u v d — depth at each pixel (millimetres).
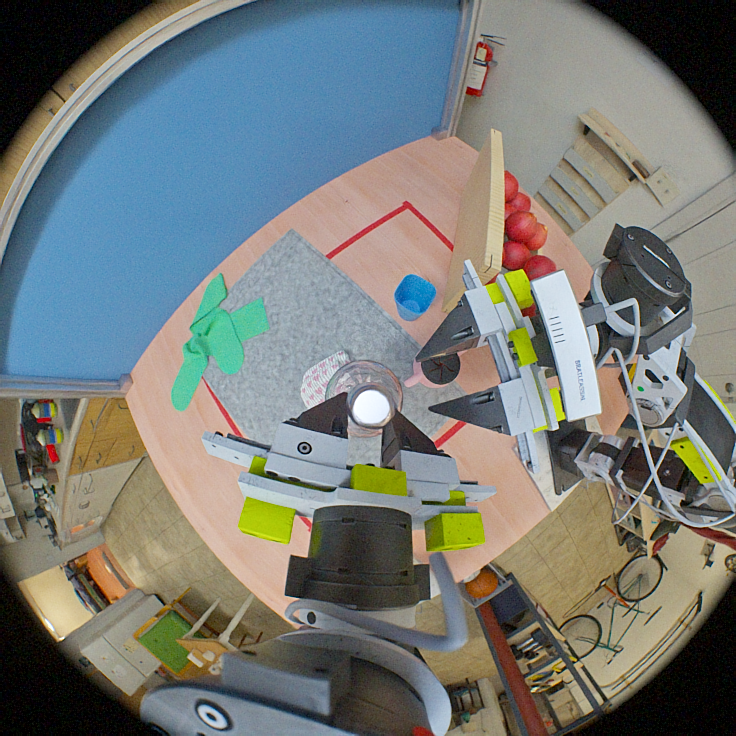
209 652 564
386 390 145
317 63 191
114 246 248
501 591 1137
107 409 732
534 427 154
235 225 459
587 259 866
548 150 608
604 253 105
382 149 505
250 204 436
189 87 118
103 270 259
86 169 94
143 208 247
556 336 112
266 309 503
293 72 192
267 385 491
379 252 502
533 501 439
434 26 133
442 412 199
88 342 320
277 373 491
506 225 397
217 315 493
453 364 391
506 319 177
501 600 1054
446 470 142
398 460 142
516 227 373
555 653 513
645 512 742
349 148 449
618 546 1112
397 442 153
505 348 183
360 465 115
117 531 1438
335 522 98
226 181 340
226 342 499
